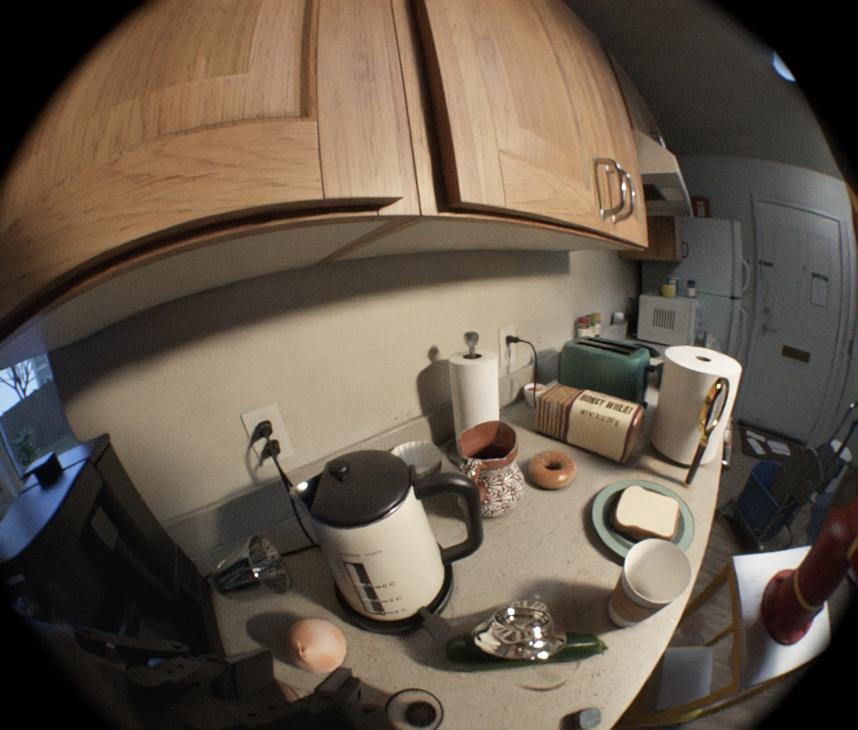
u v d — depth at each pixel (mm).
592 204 330
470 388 544
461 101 169
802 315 868
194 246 122
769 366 1270
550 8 182
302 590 341
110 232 68
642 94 741
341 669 87
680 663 344
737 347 1527
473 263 650
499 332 756
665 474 450
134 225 78
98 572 102
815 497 525
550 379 957
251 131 99
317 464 508
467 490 288
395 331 570
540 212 259
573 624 251
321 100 114
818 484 307
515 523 441
